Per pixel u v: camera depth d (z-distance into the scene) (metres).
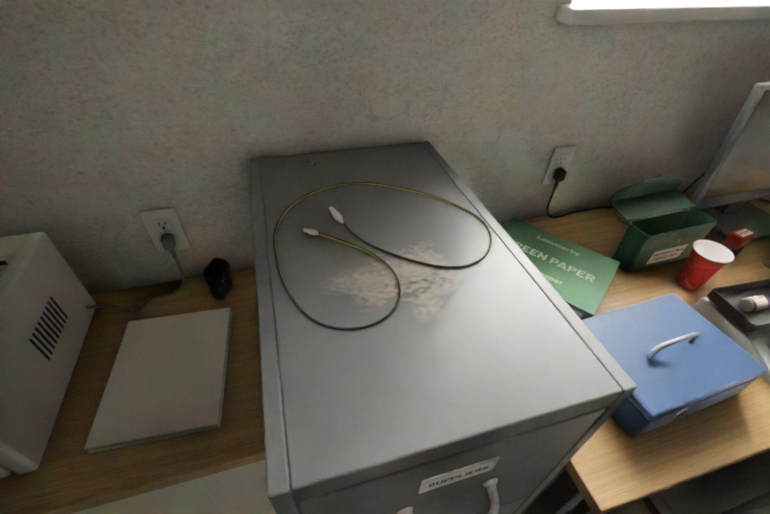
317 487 0.343
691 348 0.694
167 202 0.810
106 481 0.597
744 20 0.920
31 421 0.600
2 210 0.729
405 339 0.455
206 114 0.719
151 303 0.869
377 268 0.546
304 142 0.809
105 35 0.603
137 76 0.650
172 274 0.933
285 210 0.640
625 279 0.949
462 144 0.924
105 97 0.657
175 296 0.887
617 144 1.068
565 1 0.770
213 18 0.627
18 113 0.637
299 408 0.387
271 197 0.676
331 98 0.765
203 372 0.724
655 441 0.650
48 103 0.640
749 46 0.975
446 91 0.824
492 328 0.472
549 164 1.041
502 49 0.798
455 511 0.563
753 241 1.083
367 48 0.723
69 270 0.767
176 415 0.661
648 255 0.936
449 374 0.422
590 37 0.836
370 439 0.366
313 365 0.425
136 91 0.664
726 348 0.696
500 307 0.498
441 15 0.722
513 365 0.433
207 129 0.737
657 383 0.638
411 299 0.504
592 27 0.822
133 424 0.647
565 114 0.951
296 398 0.395
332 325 0.467
